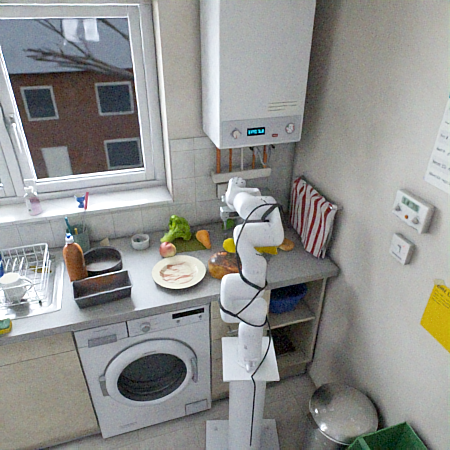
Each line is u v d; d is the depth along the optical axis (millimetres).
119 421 1993
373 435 1477
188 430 2090
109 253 1904
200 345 1886
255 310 1390
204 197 2098
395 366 1566
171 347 1772
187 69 1742
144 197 2049
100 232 2016
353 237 1710
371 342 1702
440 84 1154
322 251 1934
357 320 1782
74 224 1949
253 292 1339
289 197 2273
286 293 2266
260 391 1599
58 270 1813
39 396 1723
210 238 2062
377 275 1588
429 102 1203
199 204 2111
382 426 1720
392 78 1337
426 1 1156
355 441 1457
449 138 1151
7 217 1859
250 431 1725
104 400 1877
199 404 2107
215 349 1922
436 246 1265
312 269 1835
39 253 1930
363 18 1431
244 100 1596
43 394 1724
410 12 1220
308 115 1922
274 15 1462
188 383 1933
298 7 1474
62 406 1799
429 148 1230
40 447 1995
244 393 1581
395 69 1318
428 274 1317
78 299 1546
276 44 1519
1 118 1767
